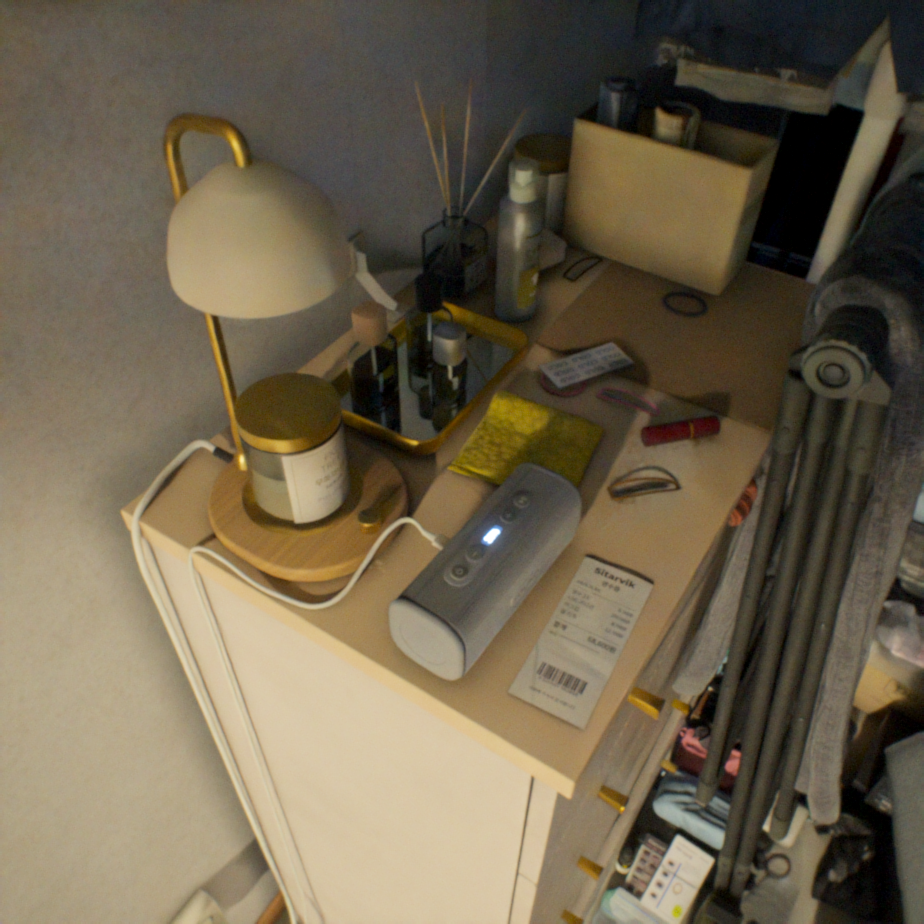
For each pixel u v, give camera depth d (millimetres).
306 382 649
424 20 836
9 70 512
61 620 739
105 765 879
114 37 562
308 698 739
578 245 1002
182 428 773
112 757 884
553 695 585
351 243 872
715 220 883
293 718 796
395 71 829
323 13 715
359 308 731
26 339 597
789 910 1503
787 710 1051
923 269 739
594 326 893
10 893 830
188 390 759
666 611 639
